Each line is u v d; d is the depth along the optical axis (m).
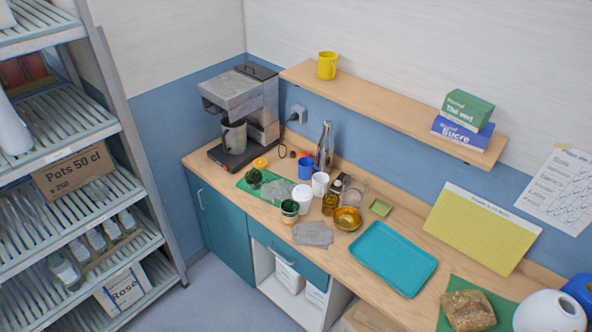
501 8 0.921
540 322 0.958
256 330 1.939
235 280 2.171
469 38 1.015
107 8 1.137
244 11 1.595
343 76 1.354
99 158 1.492
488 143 1.053
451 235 1.364
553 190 1.070
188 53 1.474
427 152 1.320
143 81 1.369
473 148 1.022
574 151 0.975
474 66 1.046
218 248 2.076
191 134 1.706
